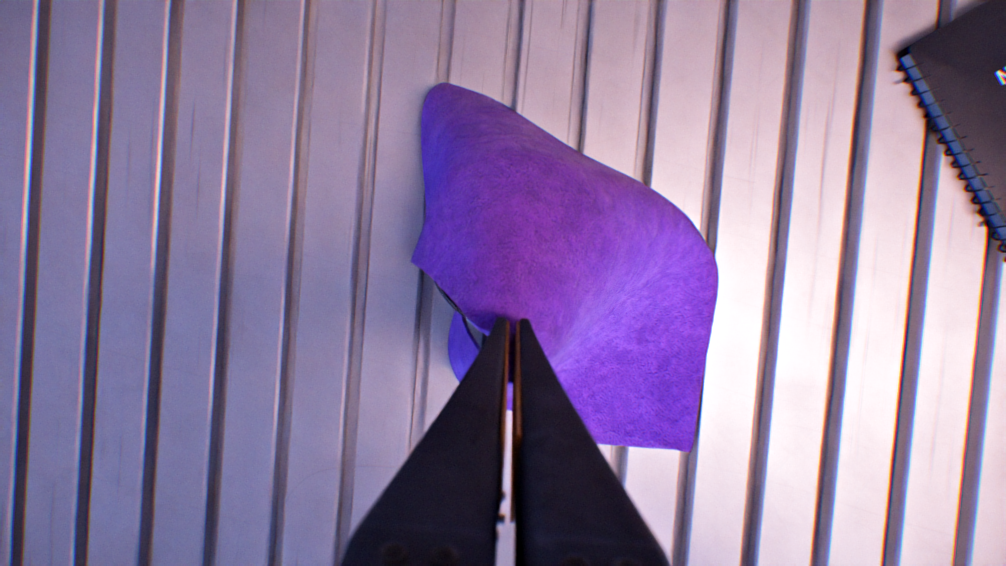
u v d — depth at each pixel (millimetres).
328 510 352
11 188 353
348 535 353
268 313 349
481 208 231
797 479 341
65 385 355
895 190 334
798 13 344
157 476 355
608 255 249
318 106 344
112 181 350
